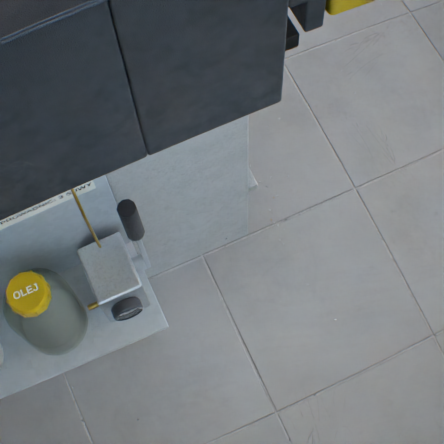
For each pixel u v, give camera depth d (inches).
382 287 53.24
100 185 34.77
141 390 51.18
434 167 56.39
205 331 52.53
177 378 51.42
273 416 50.31
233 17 26.25
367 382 50.90
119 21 23.75
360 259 54.02
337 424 49.95
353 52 60.17
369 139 57.36
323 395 50.70
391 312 52.58
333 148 57.19
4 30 22.00
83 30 23.35
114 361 51.95
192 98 30.03
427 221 54.88
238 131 36.35
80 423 50.45
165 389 51.17
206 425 50.22
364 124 57.82
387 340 51.88
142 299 39.18
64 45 23.59
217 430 50.08
